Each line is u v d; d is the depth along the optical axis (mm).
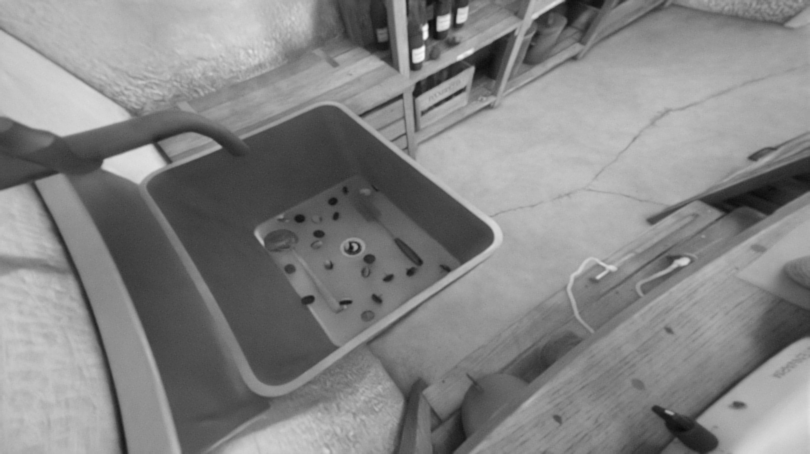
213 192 621
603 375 326
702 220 1044
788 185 997
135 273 346
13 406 231
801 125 1466
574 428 308
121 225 398
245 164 606
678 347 336
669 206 1304
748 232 411
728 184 1022
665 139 1498
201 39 983
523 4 1229
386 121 1058
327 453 457
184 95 1081
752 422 266
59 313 293
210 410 290
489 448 304
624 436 304
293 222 786
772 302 353
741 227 1023
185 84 1056
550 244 1272
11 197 365
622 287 951
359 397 698
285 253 740
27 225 349
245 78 1134
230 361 356
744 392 292
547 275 1206
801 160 855
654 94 1649
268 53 1114
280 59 1150
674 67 1728
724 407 288
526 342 891
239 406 320
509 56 1413
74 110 704
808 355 297
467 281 1218
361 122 556
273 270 672
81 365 273
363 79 990
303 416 465
